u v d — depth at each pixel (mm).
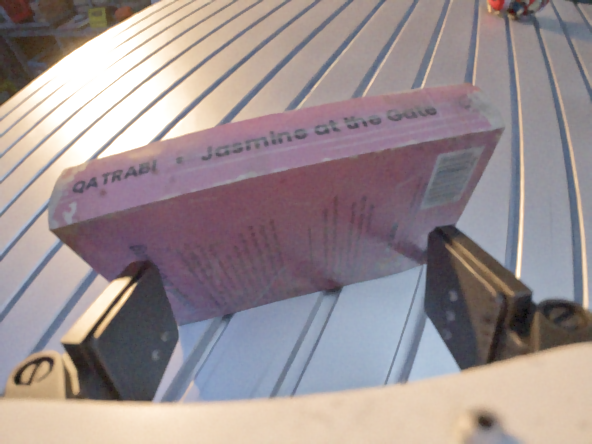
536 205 201
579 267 175
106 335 64
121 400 65
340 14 423
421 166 111
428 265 93
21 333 178
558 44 354
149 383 78
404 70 315
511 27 386
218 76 338
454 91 113
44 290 197
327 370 155
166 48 407
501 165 226
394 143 101
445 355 153
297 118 109
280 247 134
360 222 131
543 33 376
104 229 100
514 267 182
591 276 165
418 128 103
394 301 173
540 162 224
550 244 182
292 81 316
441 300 86
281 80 319
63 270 205
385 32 376
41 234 227
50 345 173
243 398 151
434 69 314
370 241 146
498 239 189
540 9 394
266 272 149
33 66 1980
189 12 495
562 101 272
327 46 360
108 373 62
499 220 197
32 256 215
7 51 2019
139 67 381
